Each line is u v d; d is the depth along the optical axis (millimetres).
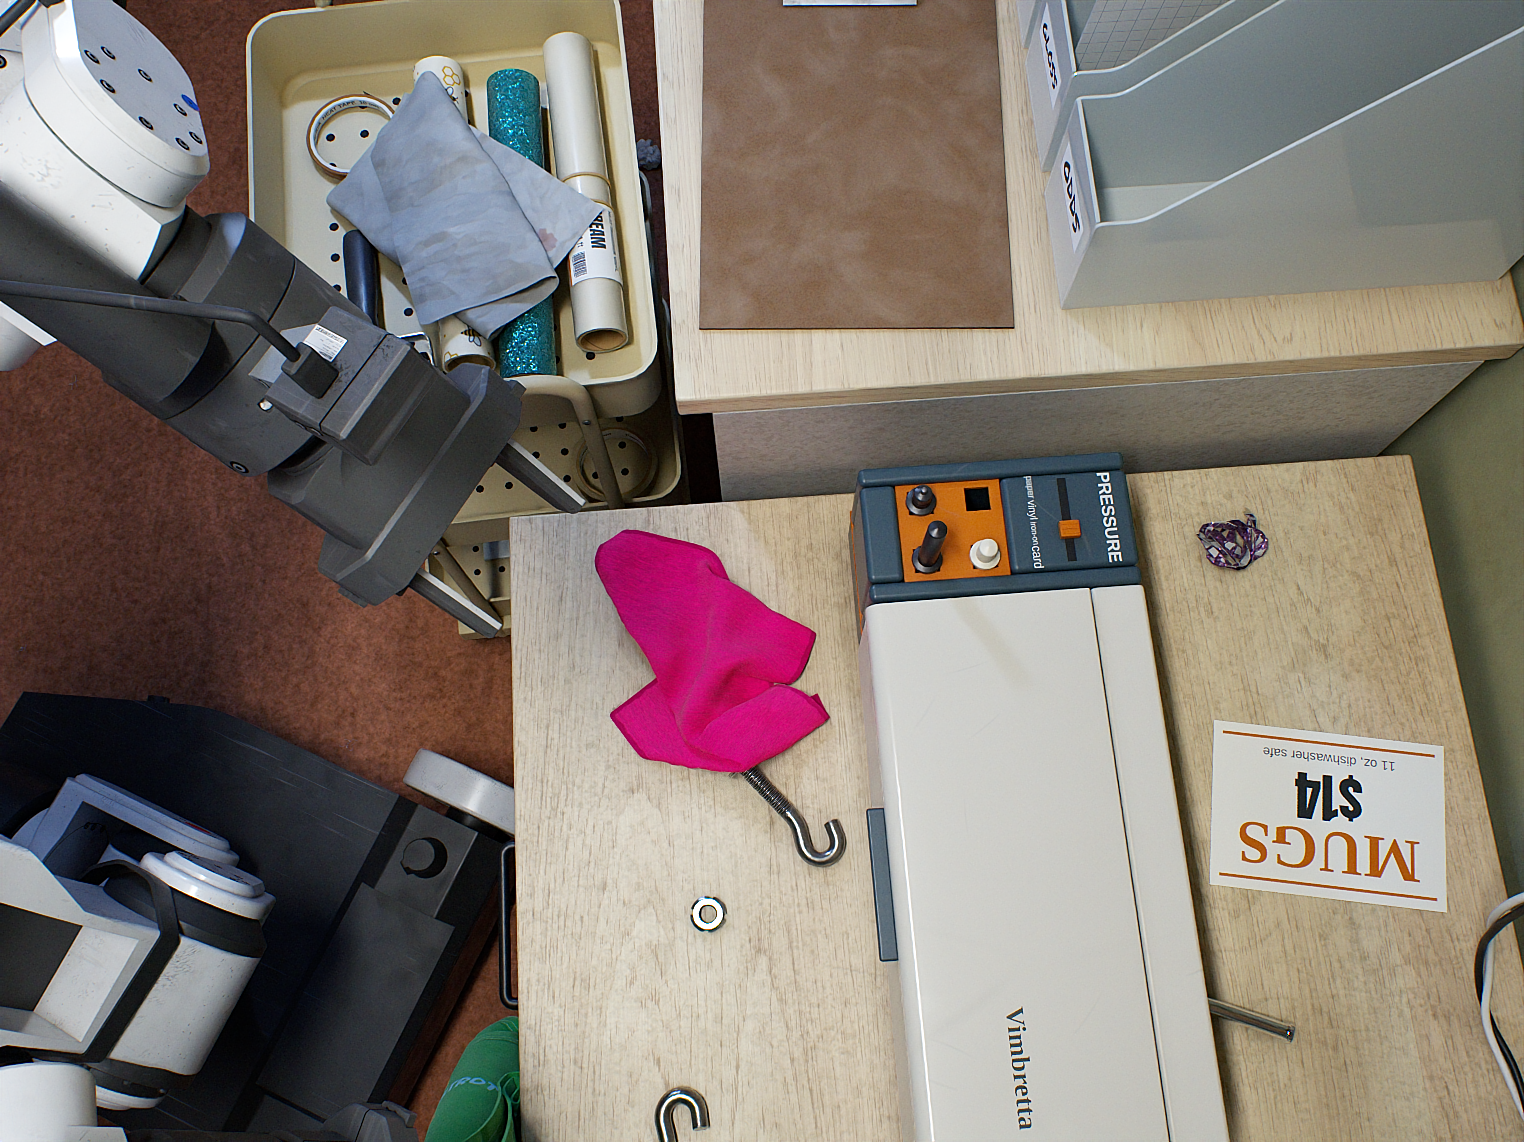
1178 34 882
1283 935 1022
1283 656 1082
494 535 1455
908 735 914
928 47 1051
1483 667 1080
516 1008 1112
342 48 1277
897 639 932
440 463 607
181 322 505
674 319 990
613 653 1084
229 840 1608
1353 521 1114
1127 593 946
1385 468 1127
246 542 1890
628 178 1273
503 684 1833
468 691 1830
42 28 500
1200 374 995
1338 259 949
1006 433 1078
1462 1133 983
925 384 977
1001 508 969
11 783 1472
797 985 1013
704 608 1084
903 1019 881
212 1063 1538
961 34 1055
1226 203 866
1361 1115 986
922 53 1050
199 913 1122
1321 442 1149
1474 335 985
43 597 1869
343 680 1835
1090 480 969
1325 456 1183
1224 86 906
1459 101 778
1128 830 900
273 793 1623
